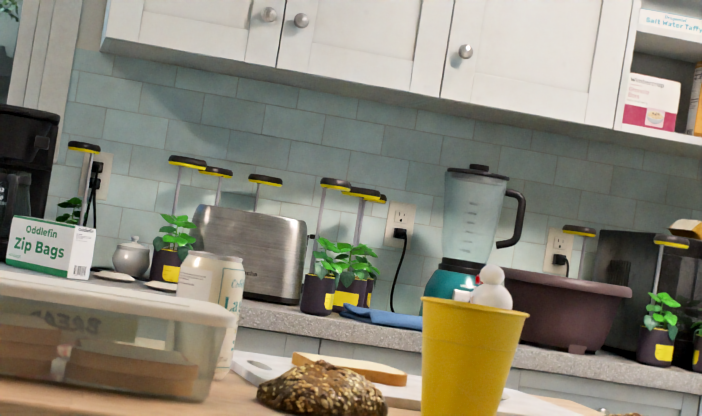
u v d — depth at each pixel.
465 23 3.195
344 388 1.249
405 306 3.517
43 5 3.415
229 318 1.195
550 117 3.232
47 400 1.083
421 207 3.522
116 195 3.393
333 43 3.152
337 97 3.483
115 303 1.172
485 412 1.223
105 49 3.304
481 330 1.209
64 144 3.371
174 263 3.009
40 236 2.852
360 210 3.190
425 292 3.257
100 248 3.387
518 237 3.248
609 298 3.029
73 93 3.373
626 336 3.280
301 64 3.131
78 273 2.812
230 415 1.164
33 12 3.419
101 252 3.388
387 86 3.166
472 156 3.543
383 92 3.258
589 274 3.599
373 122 3.499
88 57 3.378
